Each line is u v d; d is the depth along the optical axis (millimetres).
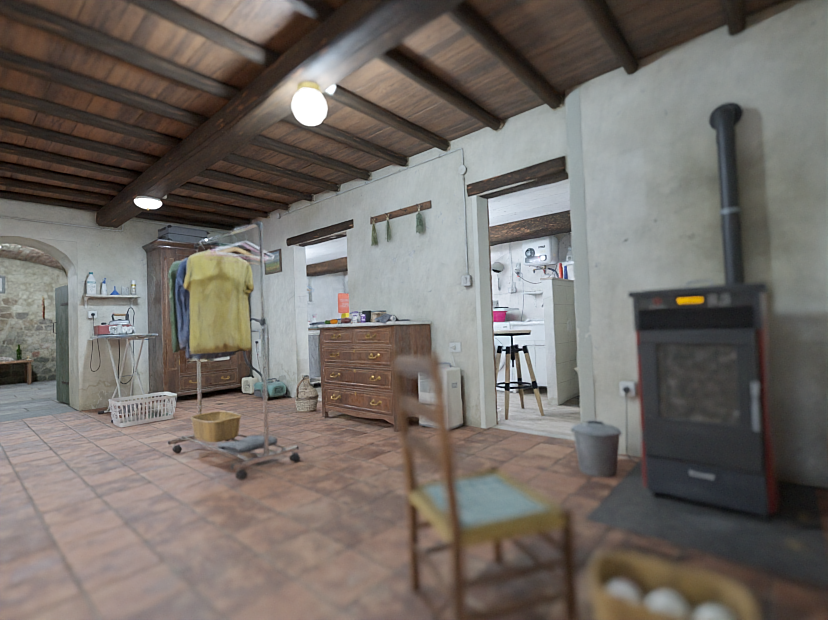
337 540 1710
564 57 2517
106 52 2209
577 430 2341
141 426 3948
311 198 4914
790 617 1187
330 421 3859
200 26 2067
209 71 2525
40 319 8398
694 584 915
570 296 4575
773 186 2161
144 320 5437
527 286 5460
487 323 3483
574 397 4481
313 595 1364
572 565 1146
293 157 3849
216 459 2847
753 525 1695
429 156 3787
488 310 3505
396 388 1372
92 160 3743
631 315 2608
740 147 2250
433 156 3757
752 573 1392
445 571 1468
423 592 1358
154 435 3580
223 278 2960
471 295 3491
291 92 2370
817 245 2054
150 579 1486
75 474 2645
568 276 5102
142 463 2818
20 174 4003
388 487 2244
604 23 2137
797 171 2100
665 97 2481
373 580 1432
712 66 2329
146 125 3151
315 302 7450
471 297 3491
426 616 1247
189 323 2876
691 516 1790
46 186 4274
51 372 8484
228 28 2171
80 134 3252
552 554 1549
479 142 3435
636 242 2588
